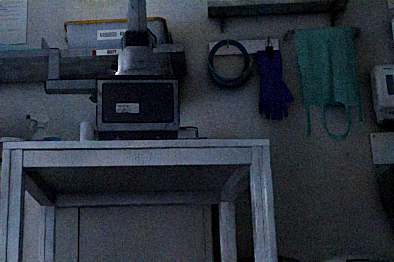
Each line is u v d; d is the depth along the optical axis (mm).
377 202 2485
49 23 2751
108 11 2754
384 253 2432
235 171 1503
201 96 2633
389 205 2394
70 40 2410
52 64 1535
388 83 2513
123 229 1917
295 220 2480
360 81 2621
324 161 2538
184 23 2724
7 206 1208
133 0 1734
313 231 2466
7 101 2663
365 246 2442
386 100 2495
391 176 2307
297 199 2502
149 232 1911
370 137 2551
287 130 2578
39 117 2507
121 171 1487
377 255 2135
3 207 1207
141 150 1264
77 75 2624
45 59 1556
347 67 2574
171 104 1486
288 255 2446
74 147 1251
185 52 2688
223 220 1750
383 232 2454
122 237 1911
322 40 2582
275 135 2575
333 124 2577
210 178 1613
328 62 2551
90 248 1906
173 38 2708
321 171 2528
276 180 2526
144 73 1534
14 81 2667
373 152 2533
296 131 2576
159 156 1264
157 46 2364
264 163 1279
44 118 2512
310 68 2577
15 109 2652
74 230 1923
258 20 2713
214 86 2642
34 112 2645
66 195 1730
